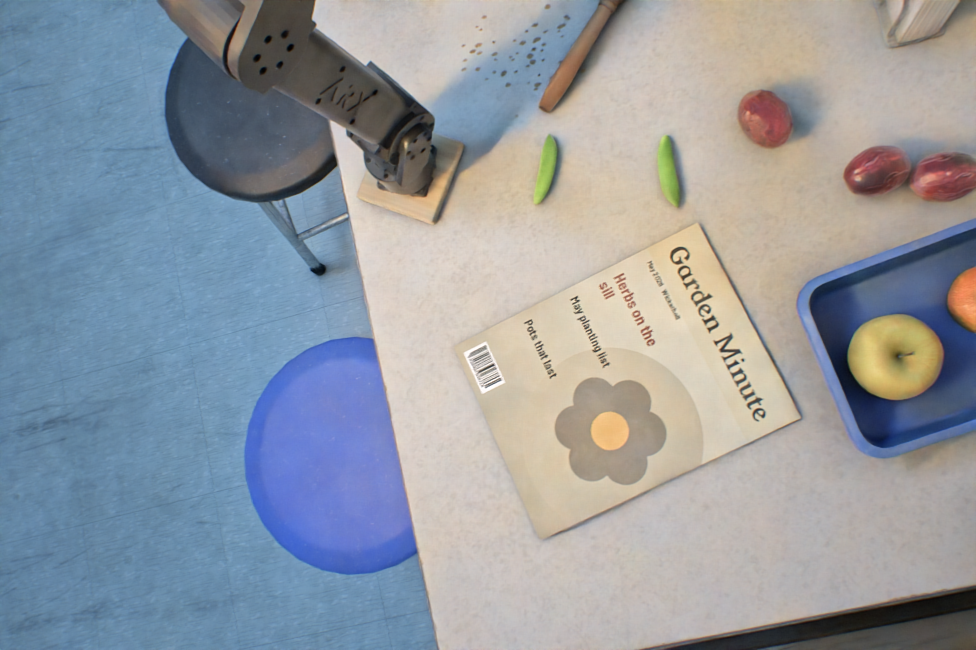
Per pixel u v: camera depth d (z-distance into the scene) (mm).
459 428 867
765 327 818
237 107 1282
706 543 805
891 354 734
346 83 651
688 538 809
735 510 803
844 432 792
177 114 1304
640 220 855
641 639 806
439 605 850
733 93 852
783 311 816
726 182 842
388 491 1162
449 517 858
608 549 823
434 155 888
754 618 788
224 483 1706
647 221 854
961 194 769
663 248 843
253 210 1767
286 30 533
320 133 1250
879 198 811
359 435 1180
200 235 1786
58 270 1846
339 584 1632
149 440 1752
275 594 1656
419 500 867
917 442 737
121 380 1782
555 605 827
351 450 1179
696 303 830
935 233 756
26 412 1819
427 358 883
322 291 1714
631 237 855
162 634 1694
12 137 1913
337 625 1623
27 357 1836
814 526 787
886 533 774
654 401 826
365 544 1160
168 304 1781
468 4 923
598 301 850
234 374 1731
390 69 932
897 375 725
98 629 1724
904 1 763
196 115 1296
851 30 836
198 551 1700
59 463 1788
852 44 834
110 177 1848
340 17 953
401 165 797
